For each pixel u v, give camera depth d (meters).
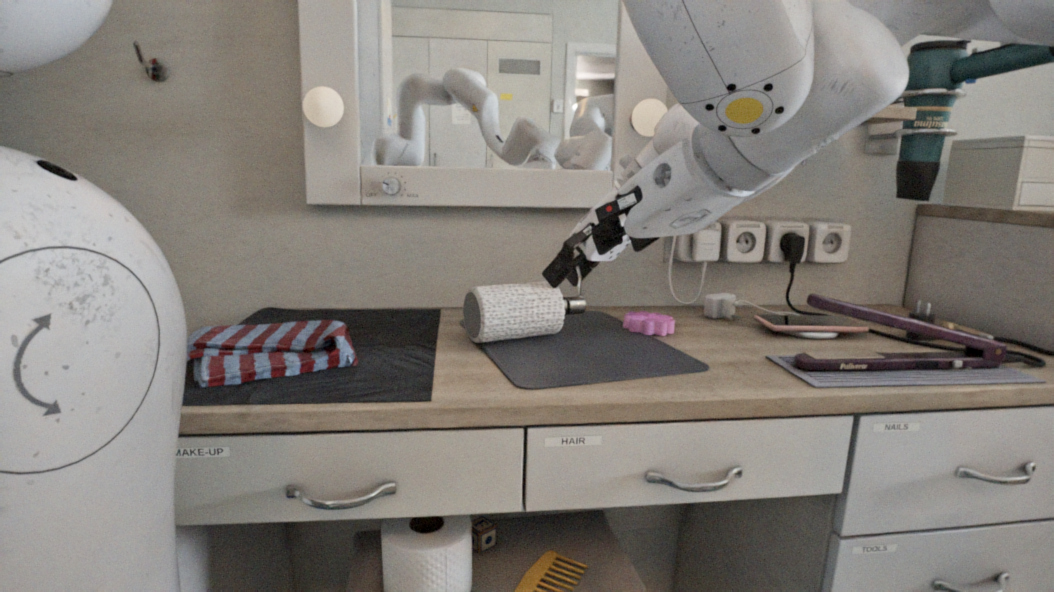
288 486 0.582
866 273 1.116
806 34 0.315
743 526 0.910
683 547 1.149
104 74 0.888
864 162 1.069
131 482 0.138
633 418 0.614
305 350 0.680
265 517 0.591
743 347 0.813
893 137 1.027
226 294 0.980
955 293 1.011
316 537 1.054
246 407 0.570
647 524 1.132
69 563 0.125
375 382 0.644
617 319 0.951
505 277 1.032
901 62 0.358
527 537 0.850
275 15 0.901
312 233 0.977
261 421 0.566
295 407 0.573
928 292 1.071
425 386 0.635
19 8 0.118
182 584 0.636
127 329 0.129
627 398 0.616
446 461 0.602
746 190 0.454
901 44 0.462
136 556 0.144
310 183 0.925
